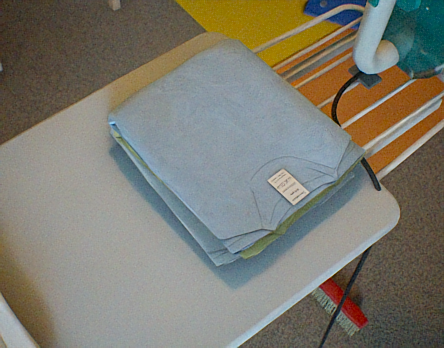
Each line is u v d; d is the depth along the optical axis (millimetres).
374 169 1906
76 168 807
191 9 2194
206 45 917
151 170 773
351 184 814
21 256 744
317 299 1702
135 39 2122
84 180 799
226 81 819
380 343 1648
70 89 2008
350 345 1642
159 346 700
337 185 784
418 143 860
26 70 2039
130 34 2132
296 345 1637
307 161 771
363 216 792
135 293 729
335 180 761
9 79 2018
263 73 822
